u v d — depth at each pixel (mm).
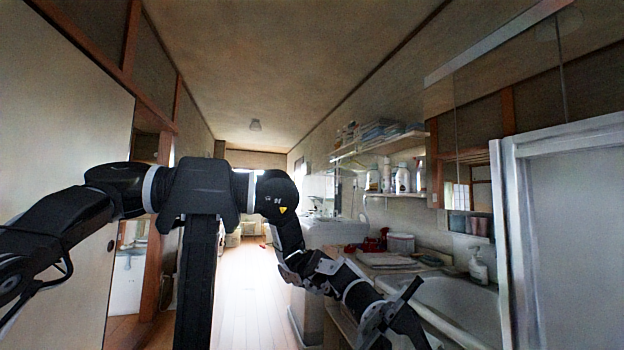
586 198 326
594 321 311
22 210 716
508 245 379
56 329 884
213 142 4847
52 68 789
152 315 1961
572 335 331
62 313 909
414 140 1357
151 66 1662
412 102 1583
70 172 901
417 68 1557
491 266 1003
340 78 2273
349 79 2287
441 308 992
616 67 588
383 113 1919
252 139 4914
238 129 4185
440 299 1010
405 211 1579
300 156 4825
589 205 322
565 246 346
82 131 951
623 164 294
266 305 2300
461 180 991
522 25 797
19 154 695
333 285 391
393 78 1815
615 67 590
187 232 438
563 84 690
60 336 907
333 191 2867
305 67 2098
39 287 259
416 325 282
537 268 357
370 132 1681
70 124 884
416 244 1459
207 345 435
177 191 419
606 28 610
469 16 1202
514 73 817
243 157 6087
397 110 1739
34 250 270
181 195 420
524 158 378
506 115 834
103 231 1141
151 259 1998
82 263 1004
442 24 1372
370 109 2132
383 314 327
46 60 764
